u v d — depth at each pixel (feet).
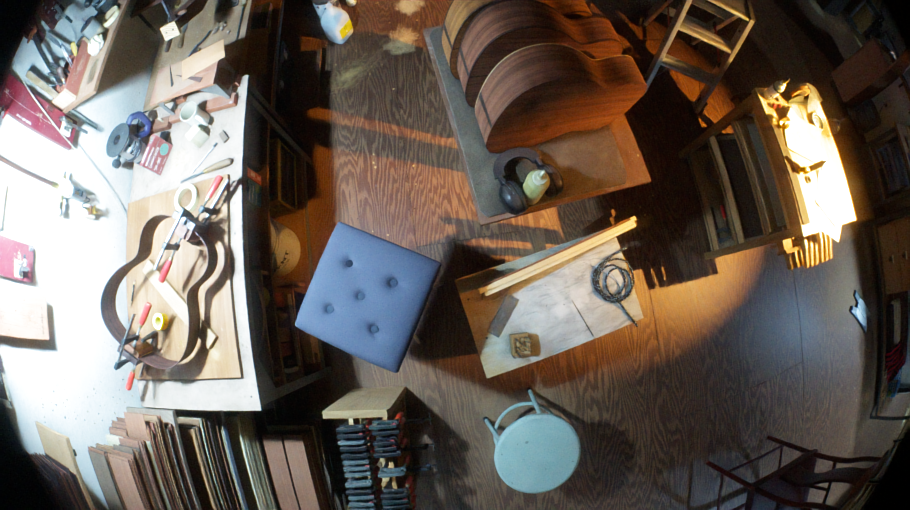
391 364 3.660
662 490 5.632
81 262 2.975
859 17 7.582
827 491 3.369
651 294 6.345
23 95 1.693
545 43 2.747
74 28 2.440
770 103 4.242
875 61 4.990
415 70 7.159
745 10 4.788
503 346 4.742
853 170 6.908
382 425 4.271
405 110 6.987
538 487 4.377
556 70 2.695
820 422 5.692
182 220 3.220
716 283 6.371
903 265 4.949
